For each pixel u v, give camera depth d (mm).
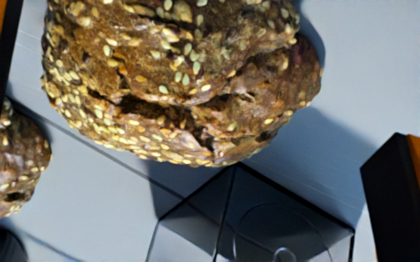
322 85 346
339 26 320
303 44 322
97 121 334
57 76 328
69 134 408
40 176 442
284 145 381
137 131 327
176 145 328
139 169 418
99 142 352
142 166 416
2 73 83
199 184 418
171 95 309
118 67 311
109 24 302
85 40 309
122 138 335
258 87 317
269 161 392
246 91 316
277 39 309
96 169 426
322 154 380
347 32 321
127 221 458
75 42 313
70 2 307
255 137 341
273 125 338
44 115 401
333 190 399
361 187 392
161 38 301
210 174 409
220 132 323
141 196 436
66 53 317
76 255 499
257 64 314
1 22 85
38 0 343
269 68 315
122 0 297
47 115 401
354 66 334
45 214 470
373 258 435
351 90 345
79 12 305
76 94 328
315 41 328
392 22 313
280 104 325
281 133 375
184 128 318
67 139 412
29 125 399
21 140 397
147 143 335
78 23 308
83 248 490
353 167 382
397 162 108
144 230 461
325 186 397
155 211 444
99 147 411
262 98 321
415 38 317
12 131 395
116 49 308
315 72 328
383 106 348
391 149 110
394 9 308
